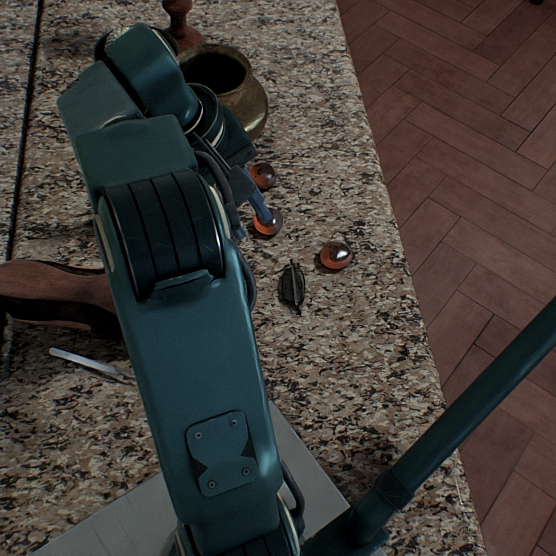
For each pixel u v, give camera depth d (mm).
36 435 713
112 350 774
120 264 328
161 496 672
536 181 2235
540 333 517
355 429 742
